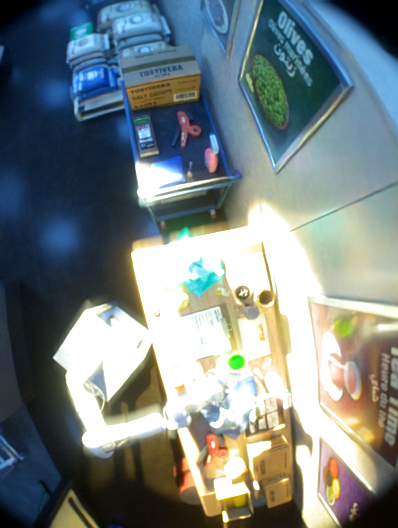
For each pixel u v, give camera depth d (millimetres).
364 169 445
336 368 729
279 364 1262
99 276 2159
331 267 699
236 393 1249
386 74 307
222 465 1241
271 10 456
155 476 2092
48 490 2074
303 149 675
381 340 485
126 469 2095
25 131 2211
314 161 639
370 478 467
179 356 1262
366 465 507
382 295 478
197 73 1190
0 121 2220
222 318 1260
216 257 1269
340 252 634
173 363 1261
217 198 1987
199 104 1471
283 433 1247
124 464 2097
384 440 436
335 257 665
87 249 2167
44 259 2165
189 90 1344
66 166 2193
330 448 758
